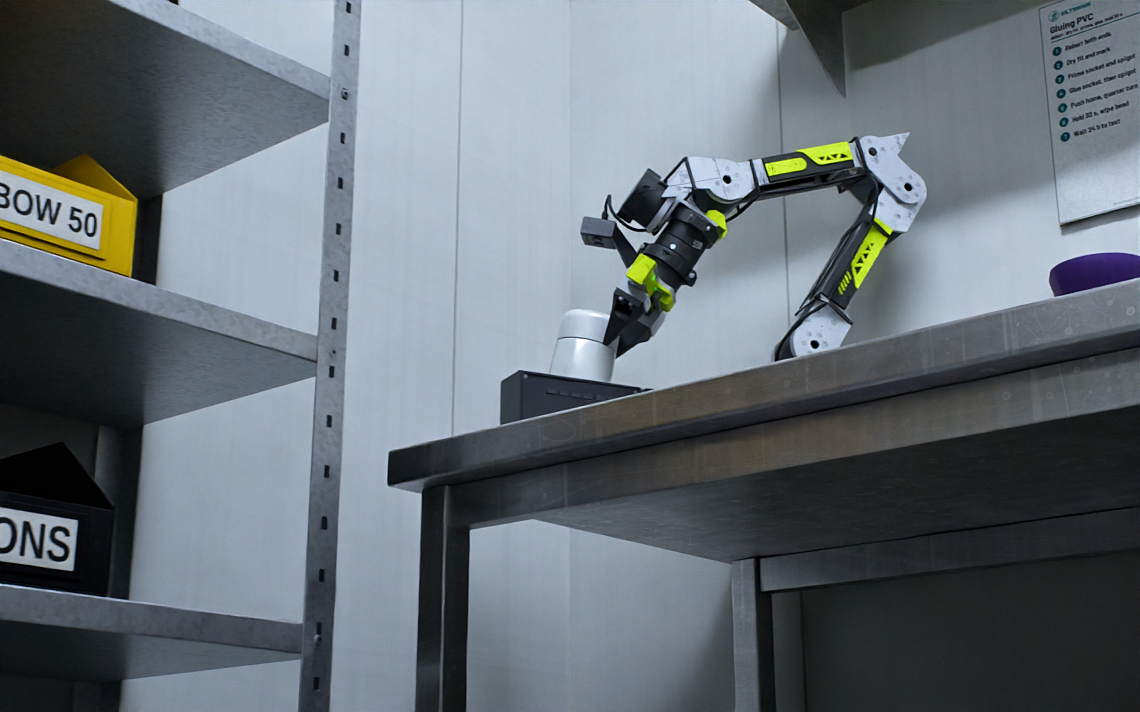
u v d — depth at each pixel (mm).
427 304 2188
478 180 2324
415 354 2150
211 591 1816
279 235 2003
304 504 1947
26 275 1289
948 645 1886
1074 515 1751
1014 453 1480
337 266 1554
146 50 1495
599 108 2489
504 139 2390
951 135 2048
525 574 2234
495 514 1558
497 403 2259
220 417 1875
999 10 2044
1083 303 1158
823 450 1322
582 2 2571
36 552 1255
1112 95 1903
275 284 1982
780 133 2235
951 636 1886
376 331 2102
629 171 2414
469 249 2278
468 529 1604
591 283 2413
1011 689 1822
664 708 2139
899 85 2120
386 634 2009
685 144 2351
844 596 1995
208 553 1823
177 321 1396
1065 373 1195
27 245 1307
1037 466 1531
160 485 1791
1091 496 1662
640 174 2397
